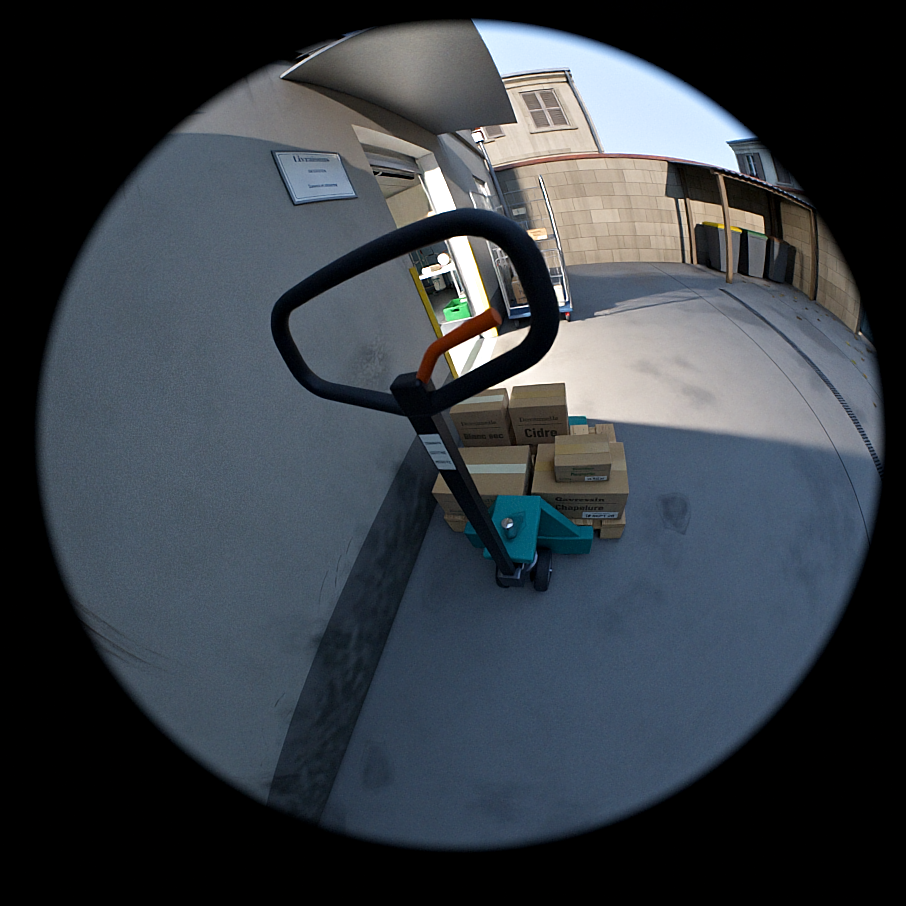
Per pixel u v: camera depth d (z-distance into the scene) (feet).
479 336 9.752
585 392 5.873
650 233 12.021
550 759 1.376
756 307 6.222
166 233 0.802
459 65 1.360
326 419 2.765
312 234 2.316
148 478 1.027
